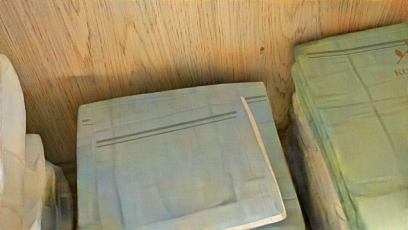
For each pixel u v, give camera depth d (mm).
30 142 735
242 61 818
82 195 684
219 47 786
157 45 763
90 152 727
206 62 807
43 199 710
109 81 807
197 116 718
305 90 712
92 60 766
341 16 775
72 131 888
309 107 716
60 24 705
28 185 699
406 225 588
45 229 746
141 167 673
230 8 729
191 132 703
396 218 580
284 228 643
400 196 585
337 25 788
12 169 623
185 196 644
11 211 593
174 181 658
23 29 702
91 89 814
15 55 736
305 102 739
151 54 775
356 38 757
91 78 795
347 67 704
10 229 578
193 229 617
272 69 843
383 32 761
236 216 624
